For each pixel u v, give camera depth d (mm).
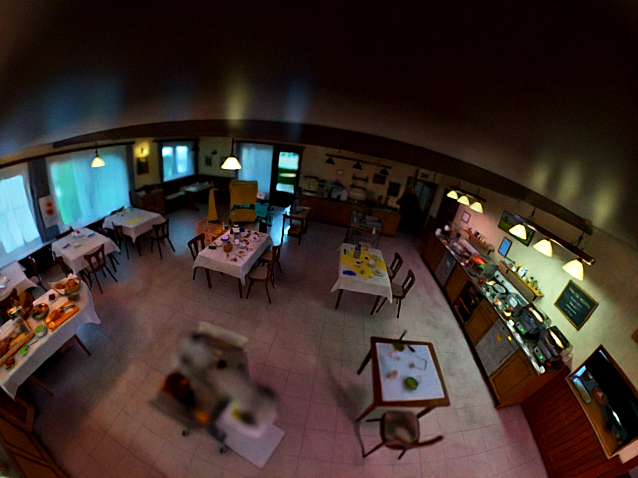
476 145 83
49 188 2007
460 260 3821
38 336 784
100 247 2319
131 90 55
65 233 2354
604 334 771
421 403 1314
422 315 3419
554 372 1216
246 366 1694
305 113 121
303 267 4398
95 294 2287
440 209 6094
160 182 5618
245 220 5746
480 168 1353
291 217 5034
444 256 4362
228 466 1060
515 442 1068
